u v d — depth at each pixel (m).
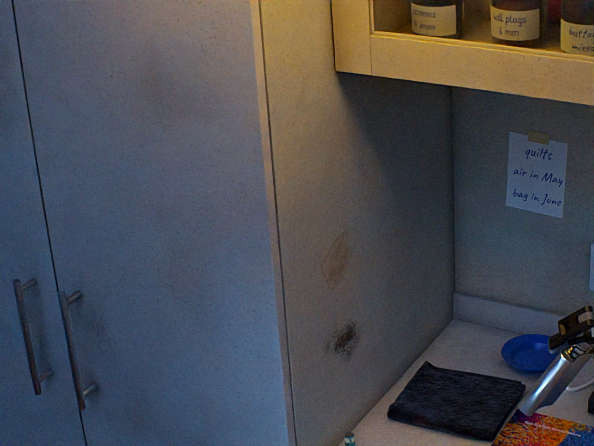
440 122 1.978
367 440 1.851
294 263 1.644
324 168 1.672
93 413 1.923
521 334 2.095
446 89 1.978
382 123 1.800
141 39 1.562
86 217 1.748
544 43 1.652
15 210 1.825
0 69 1.721
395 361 1.981
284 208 1.598
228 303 1.669
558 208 1.974
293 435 1.727
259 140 1.528
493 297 2.111
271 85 1.520
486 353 2.049
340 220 1.737
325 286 1.731
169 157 1.618
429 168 1.970
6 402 2.039
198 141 1.581
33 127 1.732
